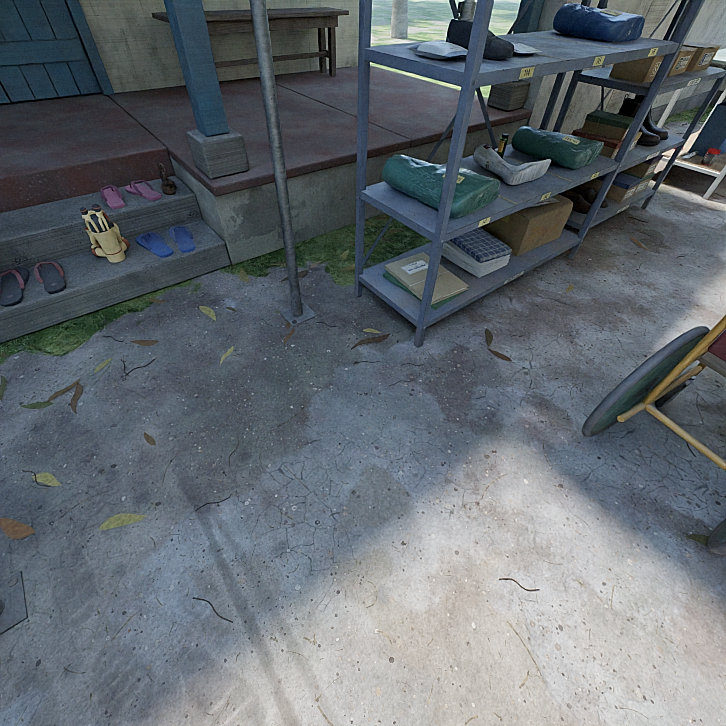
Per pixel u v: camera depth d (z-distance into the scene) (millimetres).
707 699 853
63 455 1217
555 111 2900
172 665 867
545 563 1038
